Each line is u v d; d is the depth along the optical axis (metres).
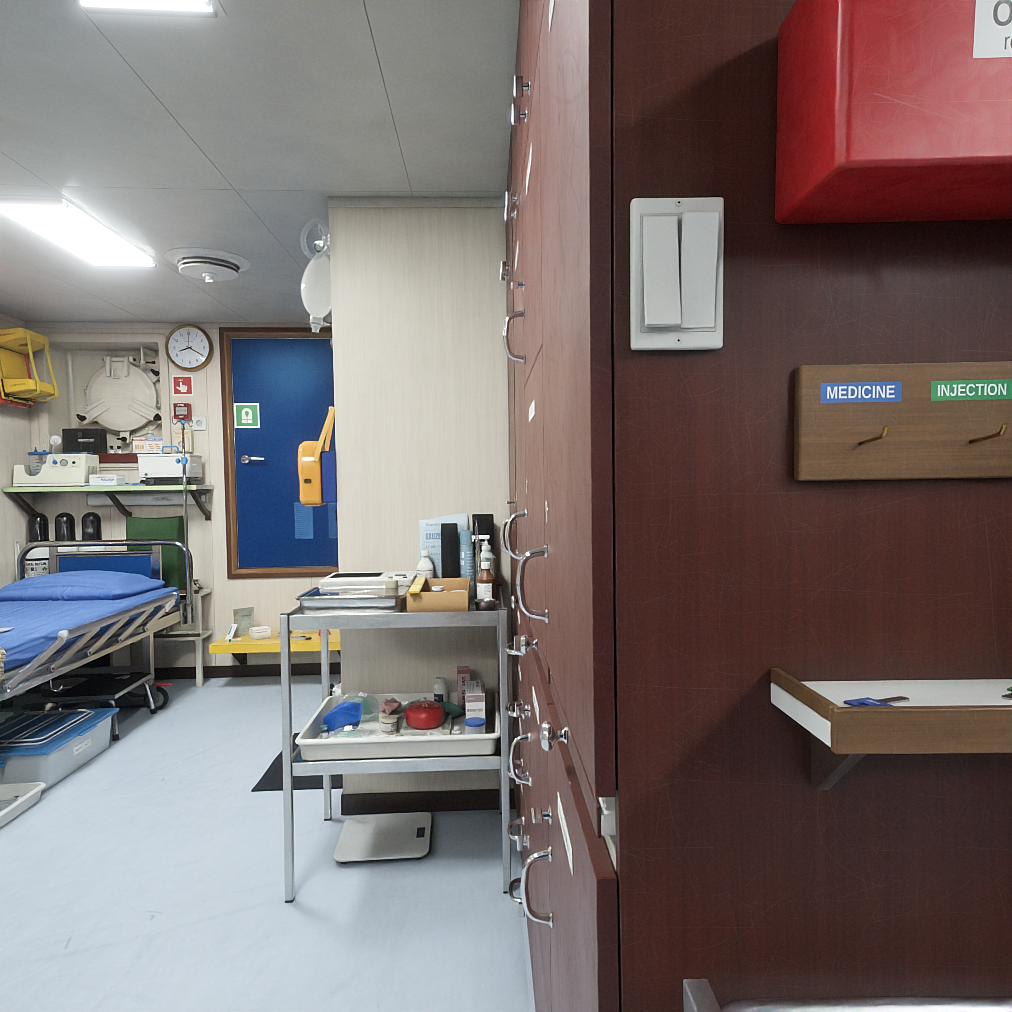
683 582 0.612
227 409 4.474
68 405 4.650
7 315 4.265
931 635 0.621
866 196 0.544
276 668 4.557
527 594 1.575
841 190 0.532
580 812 0.744
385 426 2.584
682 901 0.623
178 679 4.533
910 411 0.600
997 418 0.602
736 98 0.597
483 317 2.580
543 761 1.192
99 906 2.113
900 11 0.487
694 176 0.598
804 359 0.608
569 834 0.822
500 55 1.731
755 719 0.619
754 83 0.597
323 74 1.803
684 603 0.613
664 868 0.621
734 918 0.625
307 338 4.498
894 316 0.609
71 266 3.338
